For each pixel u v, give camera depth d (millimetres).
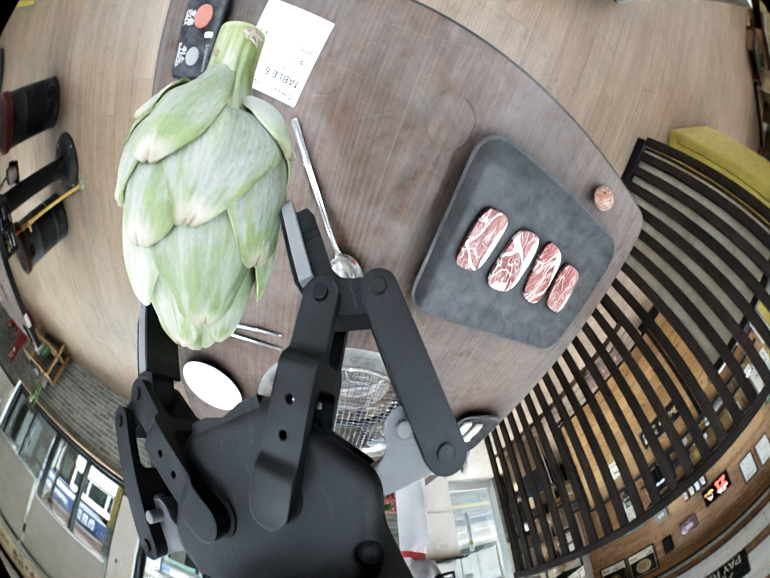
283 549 51
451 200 260
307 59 187
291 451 57
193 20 124
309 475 60
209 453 60
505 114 227
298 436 58
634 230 309
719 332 377
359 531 54
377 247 306
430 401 66
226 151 61
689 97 551
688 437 1509
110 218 802
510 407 549
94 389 1491
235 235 74
